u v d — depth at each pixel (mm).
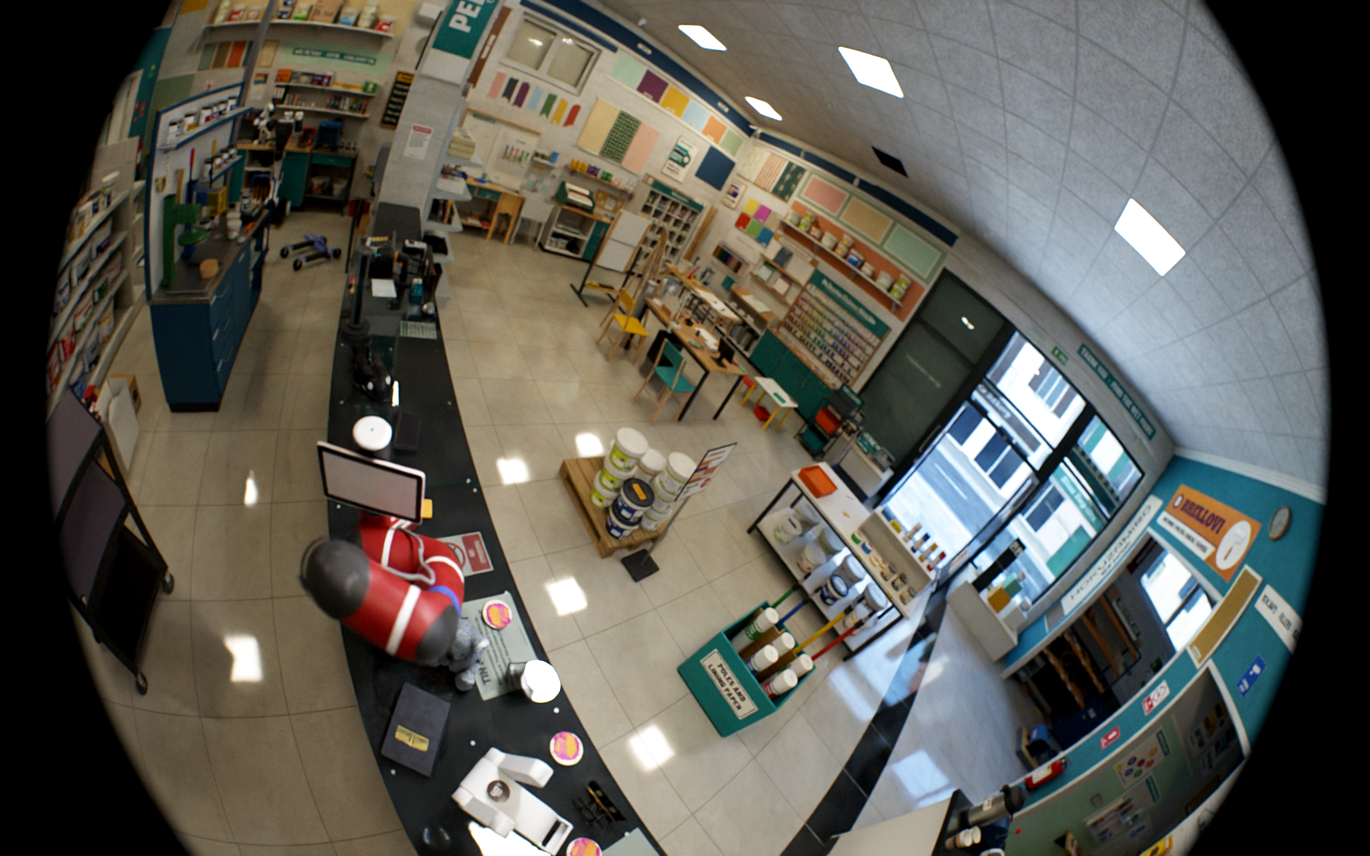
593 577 2537
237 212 1402
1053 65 1060
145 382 853
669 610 2647
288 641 1070
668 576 2885
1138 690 2440
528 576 2273
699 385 4471
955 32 1521
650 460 2926
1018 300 4646
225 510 1152
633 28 4983
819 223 7045
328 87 2737
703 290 6904
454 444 1461
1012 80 1510
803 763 2075
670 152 7268
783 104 5559
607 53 5145
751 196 8112
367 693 658
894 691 2973
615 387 4525
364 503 674
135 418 662
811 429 6257
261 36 787
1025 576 4164
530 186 6146
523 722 863
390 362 1544
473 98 4495
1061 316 4148
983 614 4407
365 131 3716
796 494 4870
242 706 650
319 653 1161
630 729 1841
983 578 4468
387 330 1672
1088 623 3275
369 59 3001
